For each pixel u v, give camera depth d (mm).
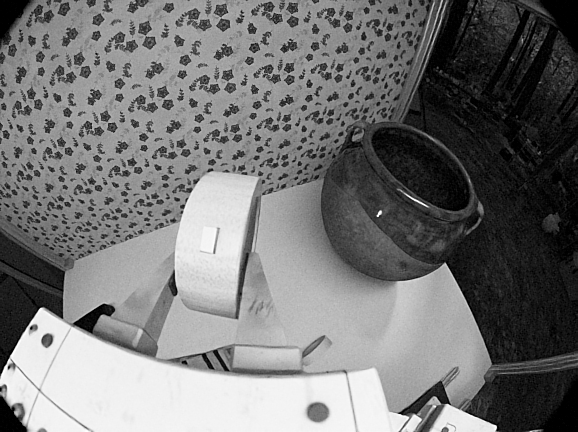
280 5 185
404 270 251
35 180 184
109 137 241
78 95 155
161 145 311
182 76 230
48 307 664
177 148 333
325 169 578
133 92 209
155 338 72
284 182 555
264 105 336
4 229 150
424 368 308
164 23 150
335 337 367
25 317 526
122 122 236
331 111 403
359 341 360
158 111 257
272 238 492
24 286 500
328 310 400
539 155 1704
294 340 363
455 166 269
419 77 346
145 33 148
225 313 108
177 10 143
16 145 114
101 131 223
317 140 466
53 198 239
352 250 289
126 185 335
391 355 337
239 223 99
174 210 463
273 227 509
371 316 391
